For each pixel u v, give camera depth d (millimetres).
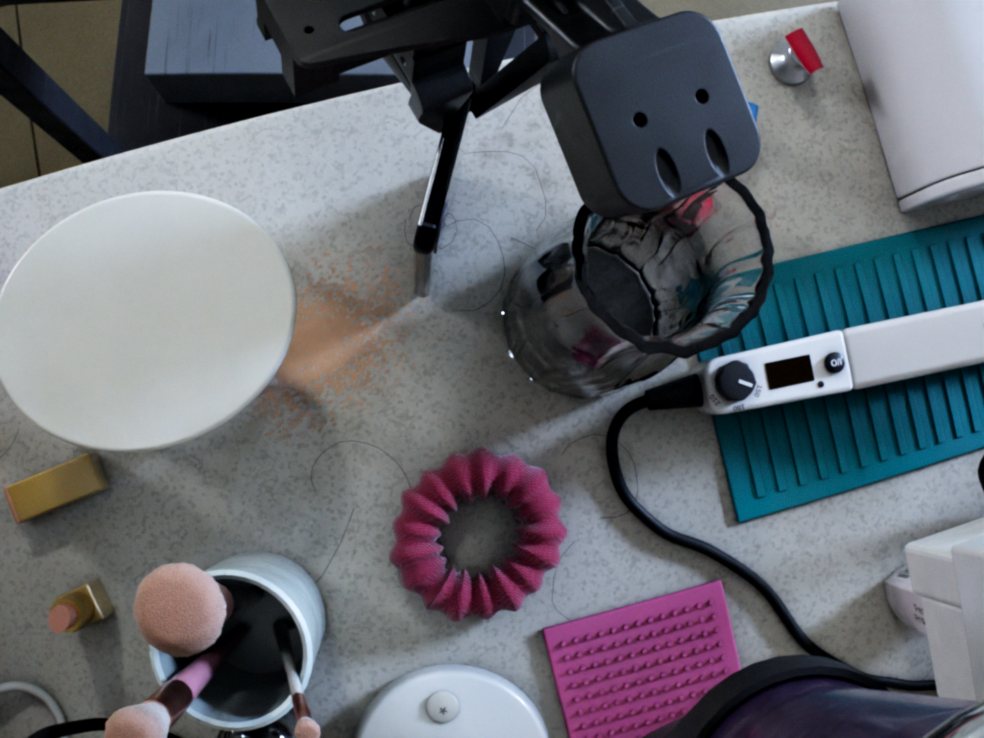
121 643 530
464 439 547
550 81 287
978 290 566
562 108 285
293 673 439
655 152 280
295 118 551
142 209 463
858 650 552
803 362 522
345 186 551
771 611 551
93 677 528
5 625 526
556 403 551
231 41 1035
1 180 1329
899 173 556
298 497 540
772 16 571
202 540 536
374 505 542
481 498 530
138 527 534
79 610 485
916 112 524
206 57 1033
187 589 360
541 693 541
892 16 522
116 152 1089
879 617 554
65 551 531
